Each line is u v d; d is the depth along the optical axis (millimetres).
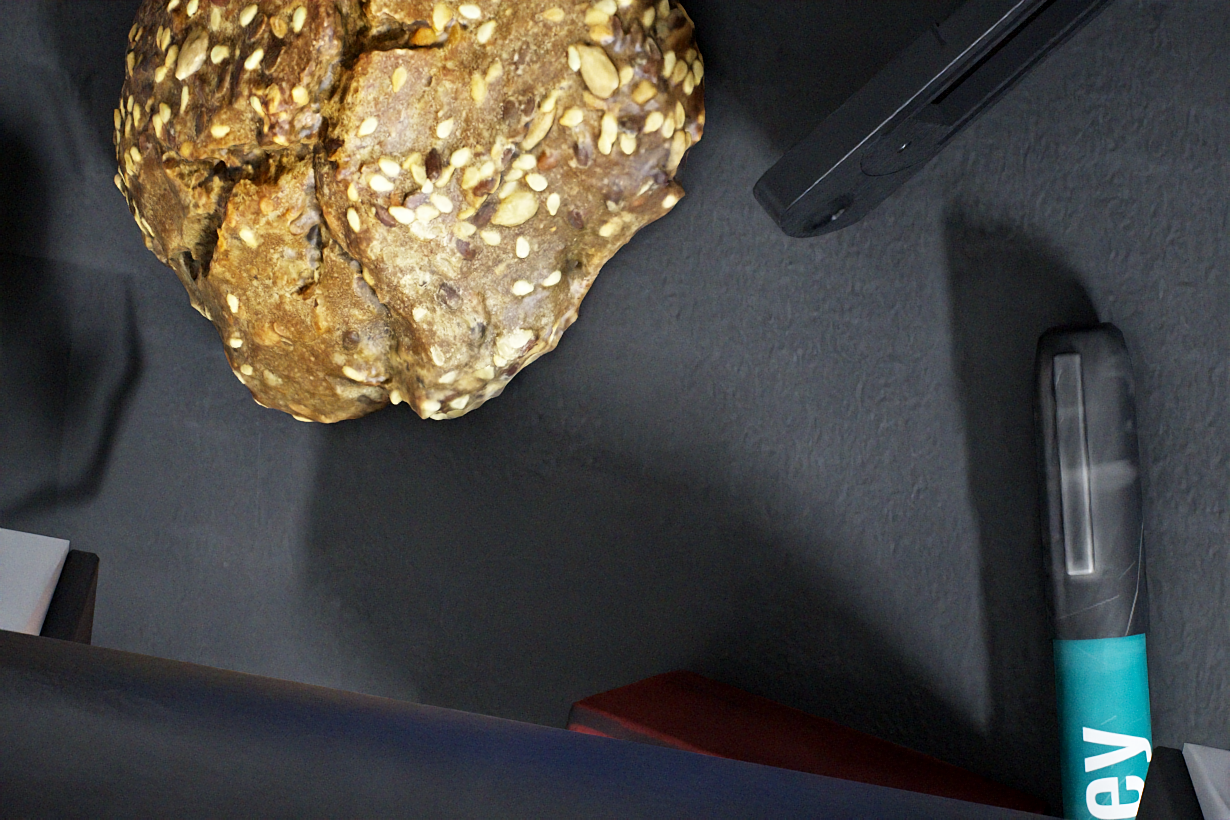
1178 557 504
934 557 521
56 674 87
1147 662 507
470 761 88
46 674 87
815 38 526
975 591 518
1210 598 502
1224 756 183
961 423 518
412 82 517
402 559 563
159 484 584
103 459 588
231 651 579
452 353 536
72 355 590
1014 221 513
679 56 523
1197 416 502
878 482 525
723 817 87
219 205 535
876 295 524
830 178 483
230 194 531
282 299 539
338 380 550
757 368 533
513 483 553
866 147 481
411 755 87
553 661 551
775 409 532
